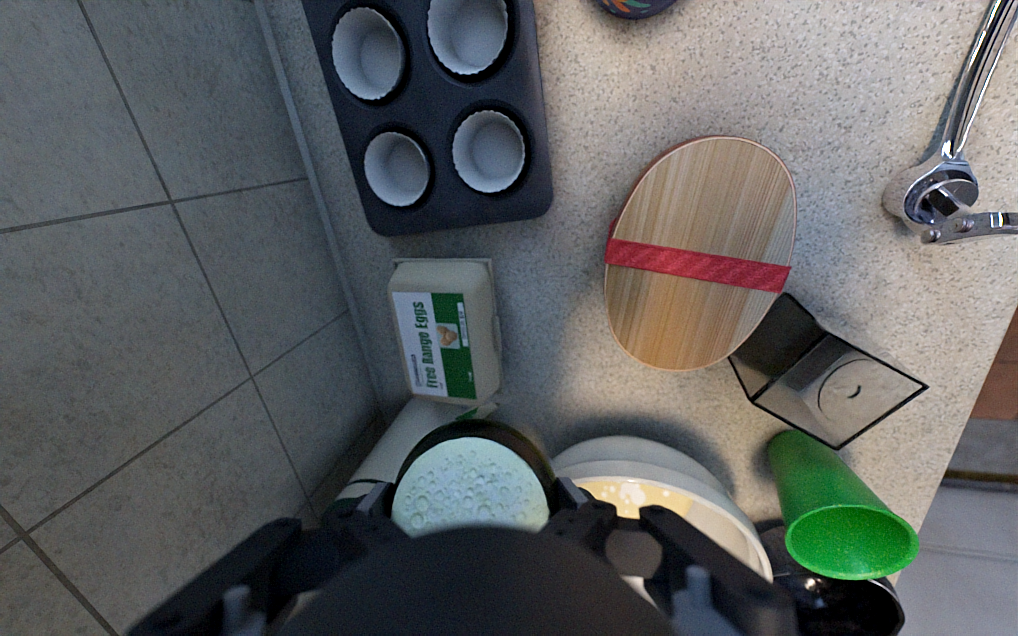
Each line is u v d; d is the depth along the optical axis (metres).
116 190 0.250
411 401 0.500
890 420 0.356
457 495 0.151
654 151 0.318
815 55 0.267
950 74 0.253
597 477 0.330
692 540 0.109
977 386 0.325
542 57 0.311
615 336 0.322
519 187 0.334
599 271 0.372
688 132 0.306
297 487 0.388
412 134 0.355
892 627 0.365
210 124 0.309
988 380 1.117
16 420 0.207
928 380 0.334
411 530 0.153
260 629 0.086
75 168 0.231
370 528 0.108
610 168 0.332
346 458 0.459
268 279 0.359
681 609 0.091
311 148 0.400
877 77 0.263
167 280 0.278
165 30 0.279
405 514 0.155
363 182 0.371
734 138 0.243
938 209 0.258
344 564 0.109
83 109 0.235
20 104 0.210
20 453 0.209
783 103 0.283
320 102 0.377
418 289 0.354
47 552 0.218
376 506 0.144
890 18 0.250
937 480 0.368
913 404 0.345
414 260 0.384
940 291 0.305
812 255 0.318
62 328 0.225
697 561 0.098
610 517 0.127
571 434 0.465
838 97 0.273
